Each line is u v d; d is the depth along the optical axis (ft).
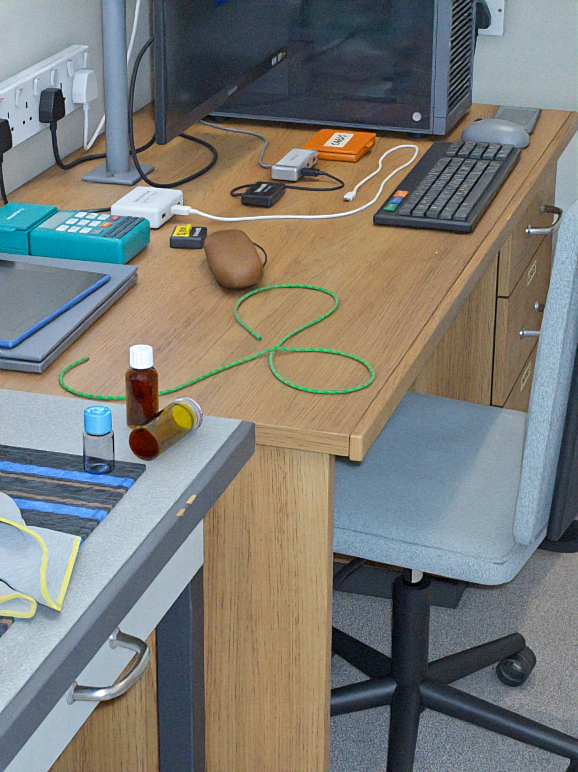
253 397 6.653
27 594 5.101
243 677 6.926
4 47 8.674
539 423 7.305
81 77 9.224
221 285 7.652
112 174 9.064
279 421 6.461
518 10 10.370
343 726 9.162
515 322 9.750
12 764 4.899
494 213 8.664
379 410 6.562
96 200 8.806
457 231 8.385
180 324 7.315
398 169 9.282
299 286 7.708
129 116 8.730
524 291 9.910
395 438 8.625
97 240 7.877
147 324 7.312
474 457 8.365
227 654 6.910
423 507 7.899
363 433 6.378
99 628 5.111
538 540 7.860
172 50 8.020
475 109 10.426
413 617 8.630
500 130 9.660
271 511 6.635
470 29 10.089
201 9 8.305
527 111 10.272
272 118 10.012
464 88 10.123
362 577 10.327
